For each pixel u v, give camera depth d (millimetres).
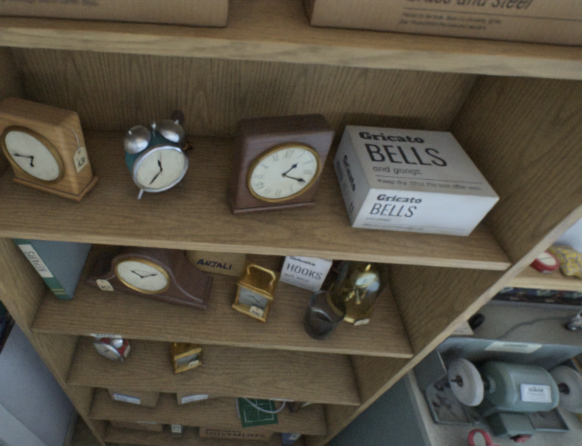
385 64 350
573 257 913
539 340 1110
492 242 586
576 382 865
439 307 722
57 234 567
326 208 628
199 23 360
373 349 801
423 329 770
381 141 626
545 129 516
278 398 1041
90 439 1608
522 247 541
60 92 720
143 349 1123
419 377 1000
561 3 338
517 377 857
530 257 538
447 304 699
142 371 1076
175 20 360
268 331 822
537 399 836
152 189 604
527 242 534
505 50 349
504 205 579
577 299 1152
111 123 765
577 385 862
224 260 954
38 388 1252
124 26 357
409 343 814
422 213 564
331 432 1251
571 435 928
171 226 585
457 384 899
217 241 566
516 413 899
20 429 1115
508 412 898
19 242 707
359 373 1062
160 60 663
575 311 1187
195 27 362
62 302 855
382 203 556
